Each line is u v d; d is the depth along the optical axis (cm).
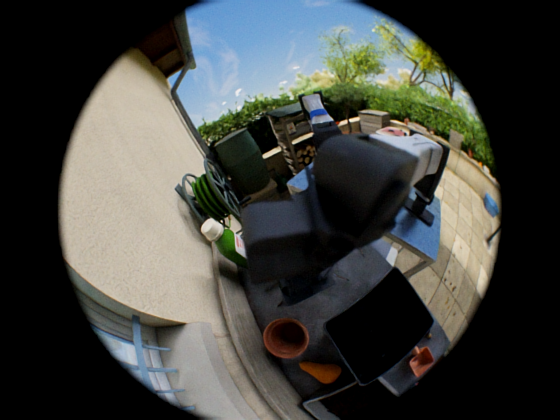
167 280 20.3
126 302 6.1
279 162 216.8
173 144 58.6
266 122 200.8
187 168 69.7
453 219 54.8
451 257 38.9
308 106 30.8
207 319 23.1
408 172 5.2
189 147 90.9
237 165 135.5
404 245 30.4
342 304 27.3
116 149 12.4
